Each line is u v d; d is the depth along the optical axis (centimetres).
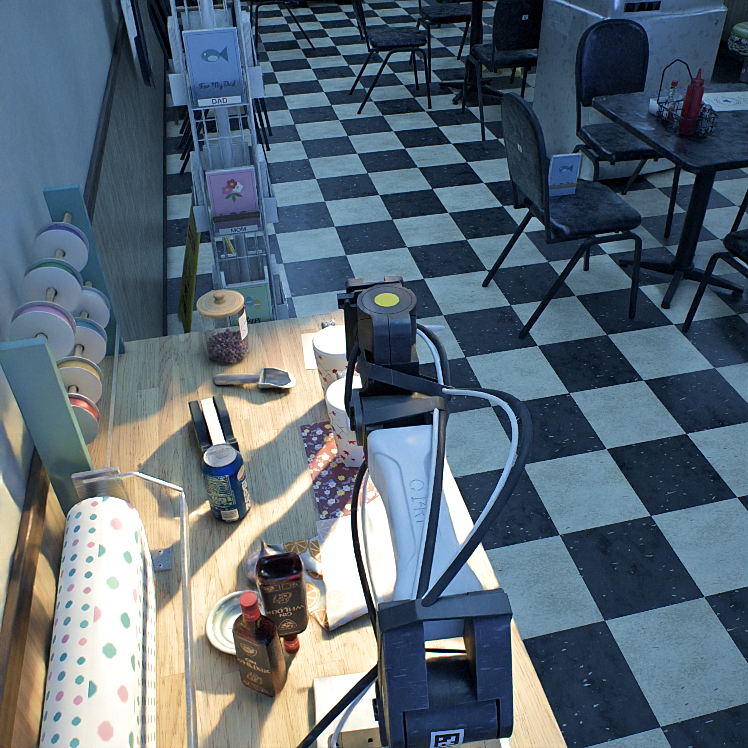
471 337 305.0
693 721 178.8
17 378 93.4
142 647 85.9
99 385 115.2
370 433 66.4
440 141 471.3
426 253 359.6
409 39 492.0
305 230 380.1
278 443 128.6
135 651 82.1
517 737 88.2
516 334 306.1
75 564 86.1
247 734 89.0
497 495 52.3
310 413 134.6
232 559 109.4
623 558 217.4
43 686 94.5
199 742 88.3
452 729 52.7
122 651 79.3
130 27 270.1
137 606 87.3
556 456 250.8
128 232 240.3
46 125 147.5
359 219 388.6
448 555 55.4
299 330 155.0
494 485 241.0
